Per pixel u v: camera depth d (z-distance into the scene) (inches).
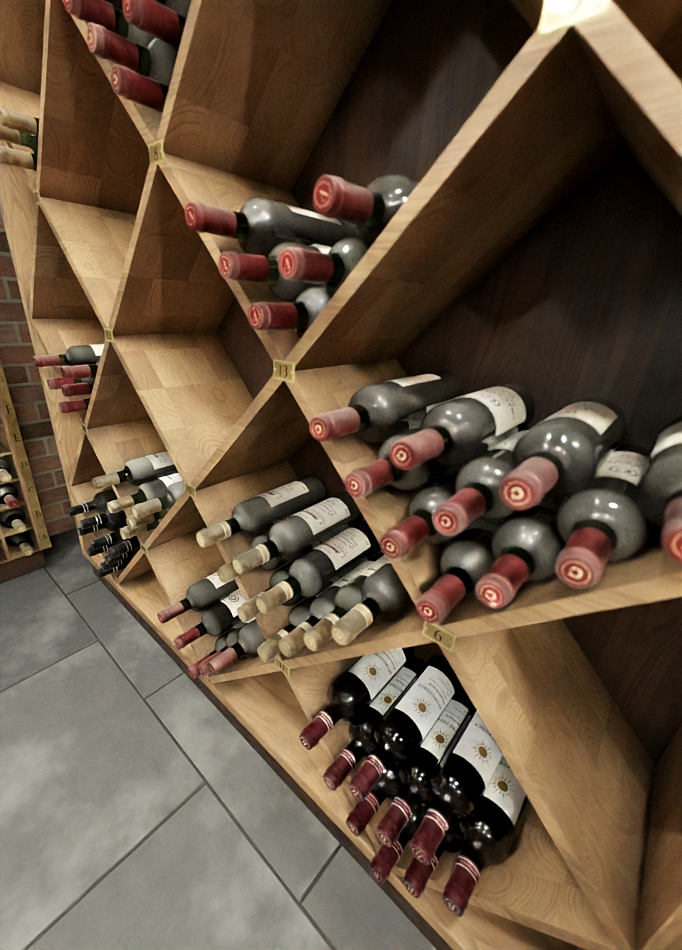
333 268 17.27
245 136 23.92
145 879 29.84
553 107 12.64
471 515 14.76
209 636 41.25
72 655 47.80
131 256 27.37
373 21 21.90
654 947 15.59
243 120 23.04
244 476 34.18
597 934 17.65
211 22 18.44
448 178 13.11
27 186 42.16
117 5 23.47
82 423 43.67
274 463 36.18
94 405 40.28
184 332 37.30
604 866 17.59
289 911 28.64
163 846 31.67
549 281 20.30
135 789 35.20
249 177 26.47
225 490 32.50
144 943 26.91
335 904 29.08
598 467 14.39
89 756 37.51
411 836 26.53
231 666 38.30
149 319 33.45
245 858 31.23
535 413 22.44
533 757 18.05
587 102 13.28
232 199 24.25
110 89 30.81
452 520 14.32
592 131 14.95
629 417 19.67
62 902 28.50
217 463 27.58
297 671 29.25
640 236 17.63
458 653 18.23
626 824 19.66
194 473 31.57
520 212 17.71
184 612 40.89
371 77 23.30
